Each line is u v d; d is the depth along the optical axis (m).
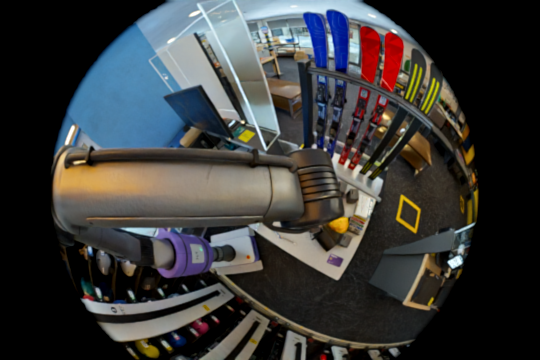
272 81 2.127
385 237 1.109
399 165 1.336
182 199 0.068
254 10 0.948
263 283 1.304
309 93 0.783
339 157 1.375
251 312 1.047
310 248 0.632
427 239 0.417
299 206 0.114
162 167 0.064
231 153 0.081
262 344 0.800
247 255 1.249
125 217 0.050
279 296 1.199
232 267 1.333
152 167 0.061
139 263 0.342
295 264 1.314
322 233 0.574
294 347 0.609
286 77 2.935
